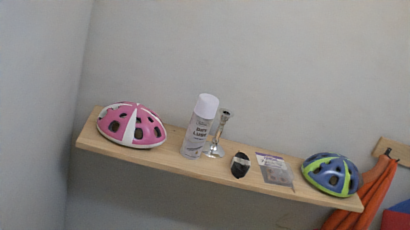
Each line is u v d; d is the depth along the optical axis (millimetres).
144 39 1102
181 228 1527
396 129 1268
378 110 1226
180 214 1482
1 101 554
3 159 622
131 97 1205
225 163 1148
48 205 1114
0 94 543
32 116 752
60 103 984
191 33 1093
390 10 1035
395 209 1407
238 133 1276
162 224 1515
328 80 1169
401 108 1221
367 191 1310
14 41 543
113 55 1128
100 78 1169
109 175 1378
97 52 1122
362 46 1103
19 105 651
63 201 1386
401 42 1090
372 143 1301
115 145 1053
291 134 1278
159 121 1091
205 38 1101
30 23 590
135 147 1047
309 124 1257
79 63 1093
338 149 1313
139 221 1507
